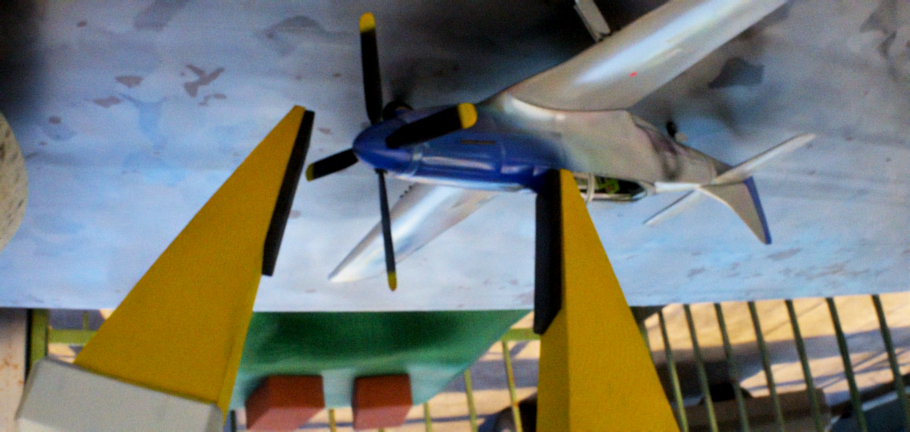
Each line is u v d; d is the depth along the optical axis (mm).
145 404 91
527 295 306
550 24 154
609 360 119
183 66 148
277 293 269
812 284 359
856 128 212
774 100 192
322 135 181
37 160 169
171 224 210
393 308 299
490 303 309
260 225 118
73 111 154
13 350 1619
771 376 1680
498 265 272
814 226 284
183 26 137
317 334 1219
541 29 155
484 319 1321
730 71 177
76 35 133
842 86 189
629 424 112
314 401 1233
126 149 172
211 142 176
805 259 320
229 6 135
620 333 123
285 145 131
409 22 148
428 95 172
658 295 332
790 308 1624
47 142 163
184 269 109
